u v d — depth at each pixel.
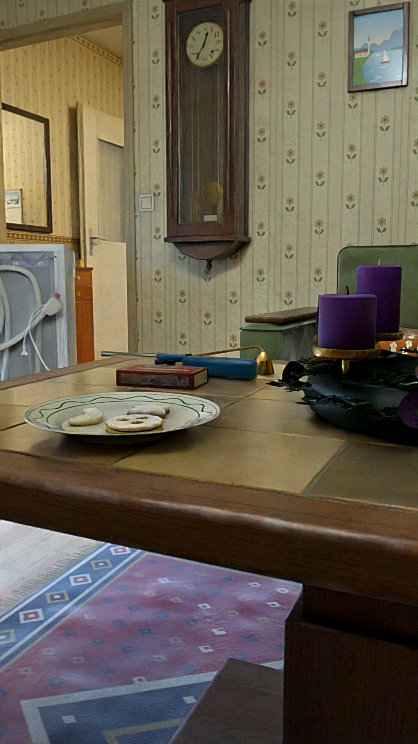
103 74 4.683
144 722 0.983
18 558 1.587
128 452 0.515
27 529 1.774
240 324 2.799
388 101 2.398
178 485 0.431
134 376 0.829
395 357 0.782
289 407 0.695
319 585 0.360
